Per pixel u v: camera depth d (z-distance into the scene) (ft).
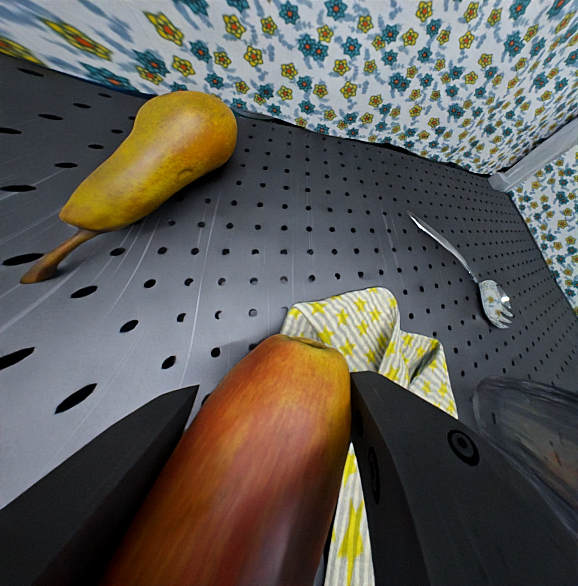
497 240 1.155
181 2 0.470
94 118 0.488
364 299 0.536
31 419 0.268
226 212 0.535
